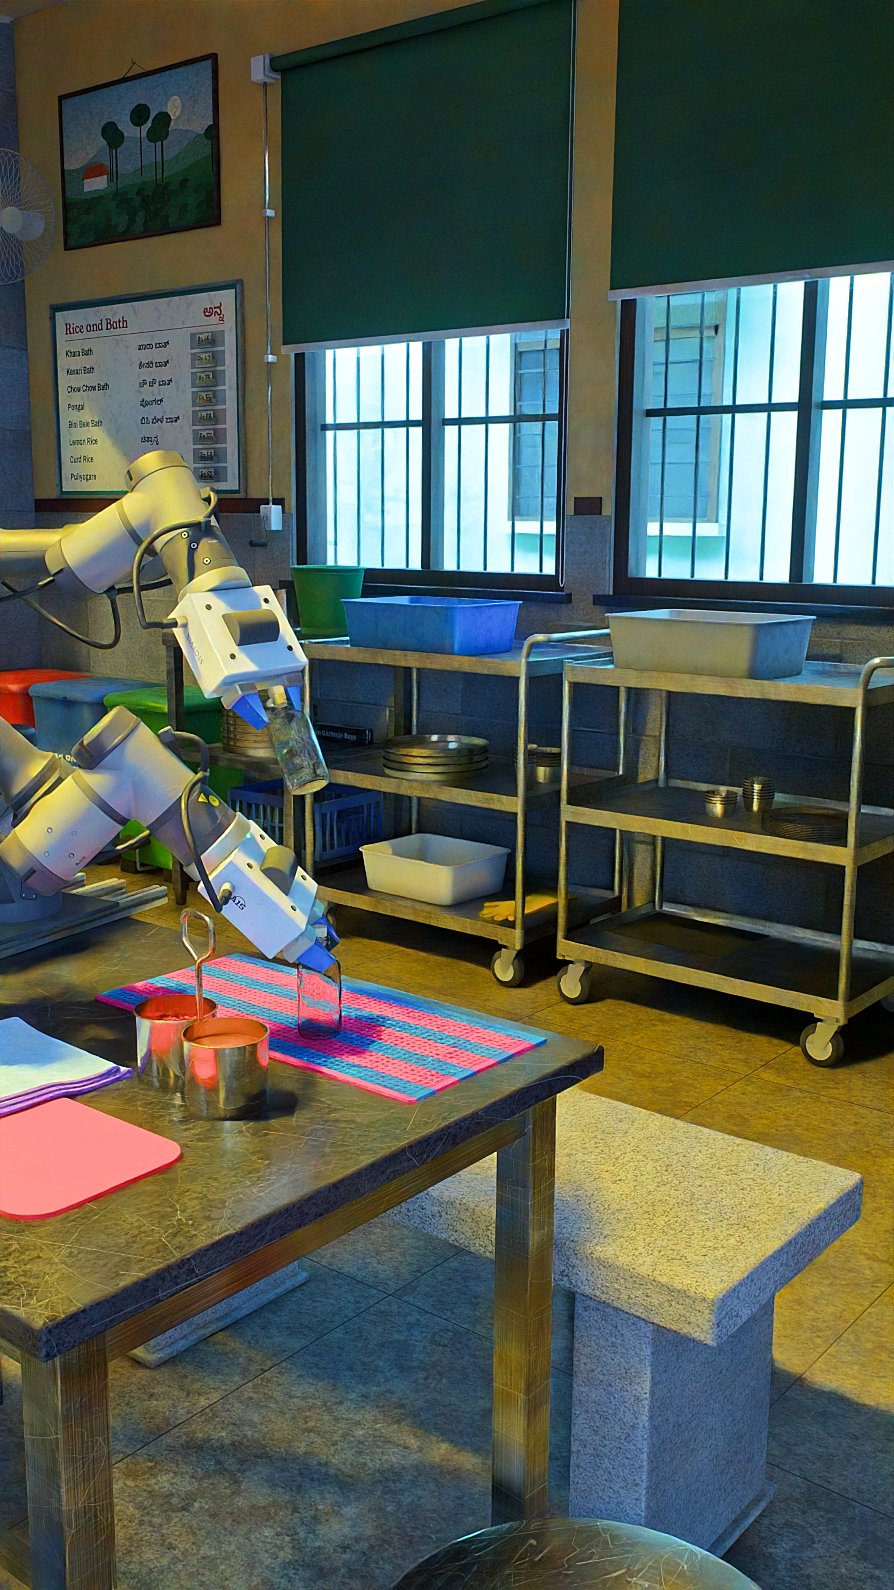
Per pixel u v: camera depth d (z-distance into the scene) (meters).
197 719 4.750
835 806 3.643
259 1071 1.140
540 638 3.554
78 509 5.485
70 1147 1.070
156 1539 1.733
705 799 3.548
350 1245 2.440
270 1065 1.243
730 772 3.915
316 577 4.321
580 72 3.907
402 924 4.380
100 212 5.162
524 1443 1.334
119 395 5.236
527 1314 1.310
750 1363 1.735
